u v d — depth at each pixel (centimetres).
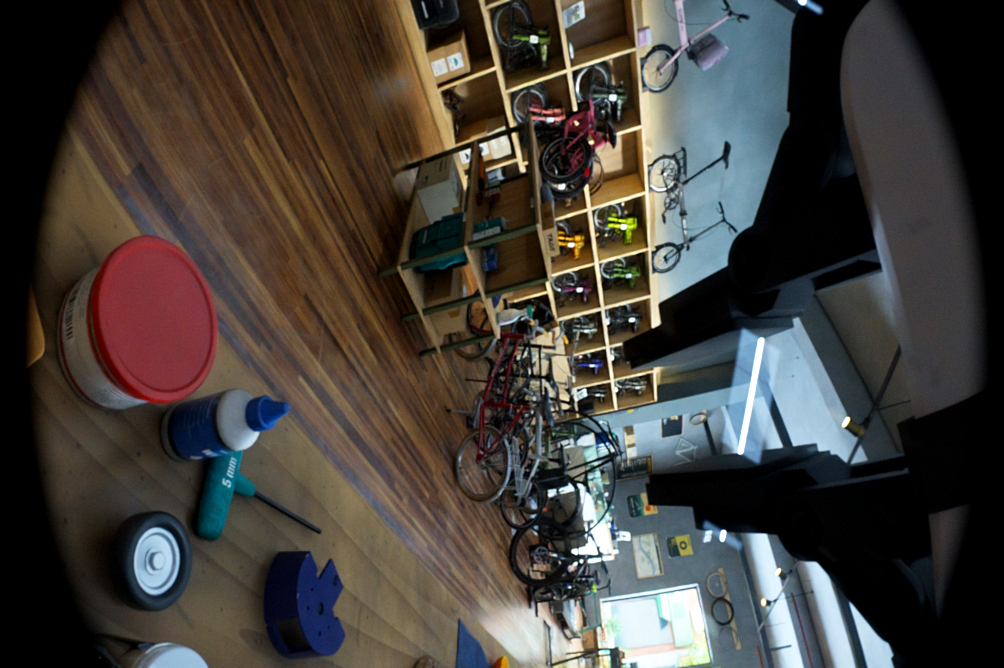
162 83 123.4
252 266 157.9
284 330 171.0
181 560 29.5
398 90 340.1
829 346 442.1
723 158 456.4
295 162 193.4
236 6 162.0
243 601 38.8
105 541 27.0
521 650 434.8
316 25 225.8
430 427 300.7
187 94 134.0
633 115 448.8
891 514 6.6
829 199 7.4
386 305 264.1
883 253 6.3
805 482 8.6
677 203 486.1
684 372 726.2
